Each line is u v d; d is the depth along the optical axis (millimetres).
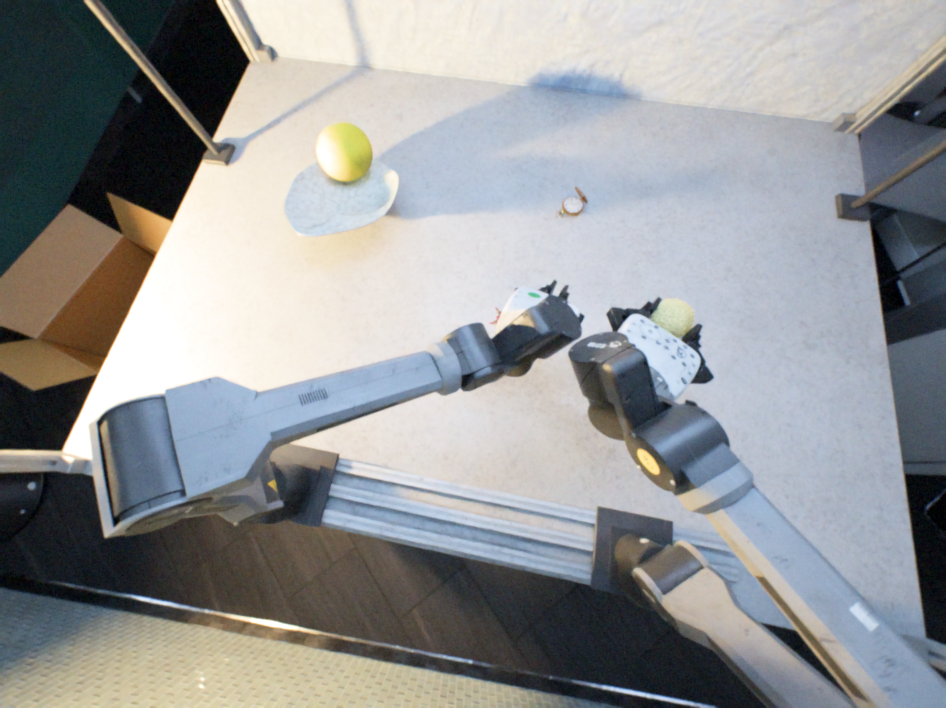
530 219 792
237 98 910
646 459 298
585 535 613
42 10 1554
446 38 832
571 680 1238
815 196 792
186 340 730
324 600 1325
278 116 891
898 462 636
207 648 1122
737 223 777
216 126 1970
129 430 235
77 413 1541
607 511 600
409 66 909
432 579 1336
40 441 1511
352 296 749
